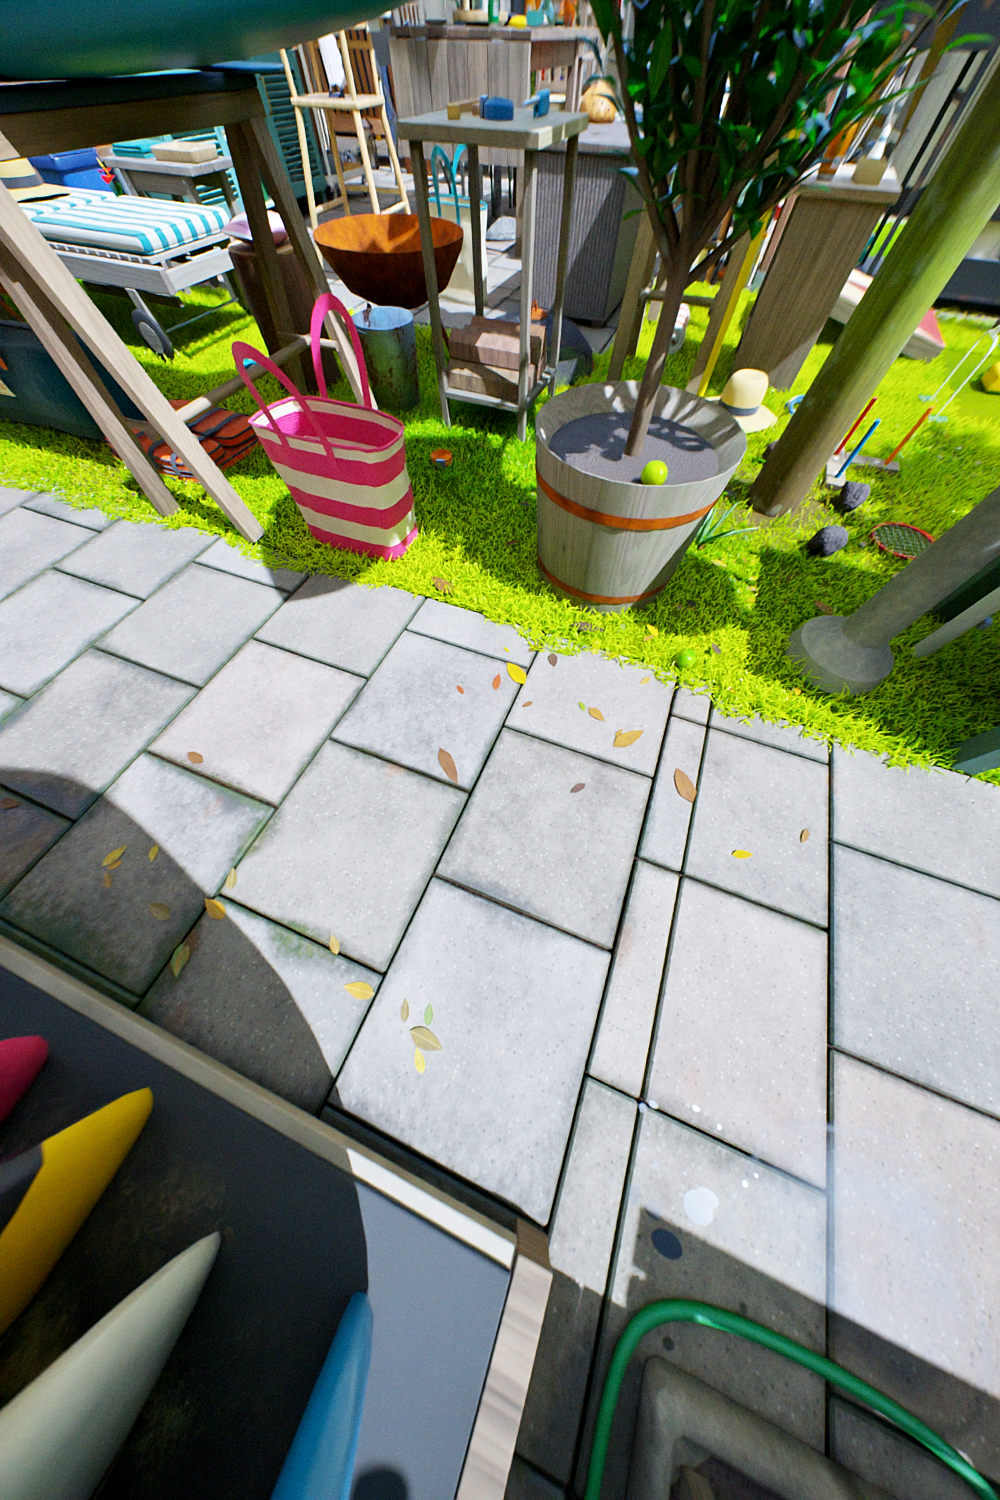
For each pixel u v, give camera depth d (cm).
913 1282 50.5
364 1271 45.6
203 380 170.7
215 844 76.0
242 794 81.3
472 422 151.9
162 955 67.0
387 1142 56.4
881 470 140.4
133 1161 49.8
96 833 76.7
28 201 169.4
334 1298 44.6
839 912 71.4
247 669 96.4
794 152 49.1
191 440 97.7
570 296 198.0
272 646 102.0
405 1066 60.2
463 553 117.6
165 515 122.5
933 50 69.7
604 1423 44.2
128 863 74.1
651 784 84.9
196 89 84.1
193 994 64.4
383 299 156.7
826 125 48.8
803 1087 59.6
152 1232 46.9
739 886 73.4
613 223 173.9
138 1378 33.4
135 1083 53.4
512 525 124.1
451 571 114.4
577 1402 45.8
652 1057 61.3
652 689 94.8
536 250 189.2
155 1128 51.2
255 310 143.9
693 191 53.8
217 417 140.9
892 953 68.4
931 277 81.5
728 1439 41.9
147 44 57.4
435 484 135.6
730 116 48.4
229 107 90.1
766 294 148.7
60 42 57.0
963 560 68.9
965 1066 61.0
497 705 92.1
